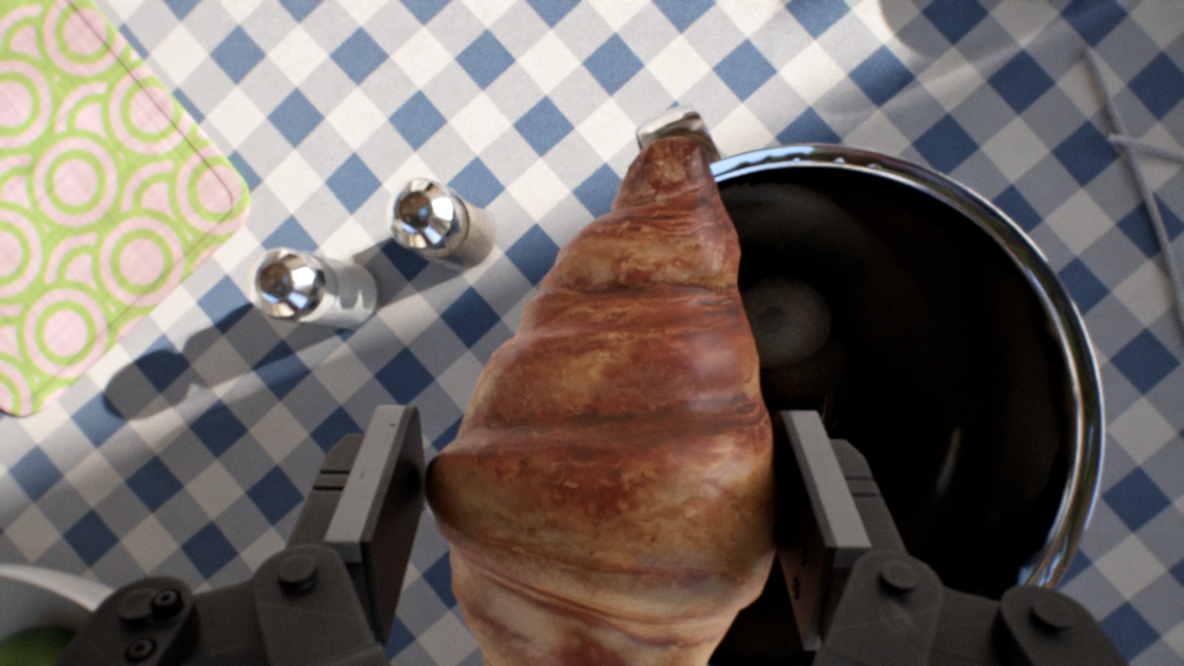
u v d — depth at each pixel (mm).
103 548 476
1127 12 428
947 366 321
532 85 456
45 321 478
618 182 451
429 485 150
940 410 330
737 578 138
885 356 370
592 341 138
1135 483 425
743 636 282
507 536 136
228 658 107
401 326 461
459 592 153
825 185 271
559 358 139
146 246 472
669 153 141
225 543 470
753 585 143
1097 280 428
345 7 466
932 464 329
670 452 131
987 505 287
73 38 477
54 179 478
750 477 135
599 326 139
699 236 140
